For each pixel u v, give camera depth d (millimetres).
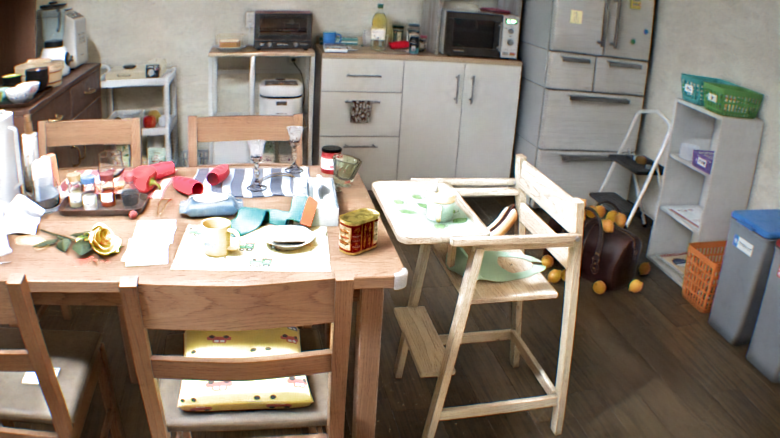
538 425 1950
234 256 1412
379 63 3506
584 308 2709
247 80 3832
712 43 3010
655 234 3206
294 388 1301
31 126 1773
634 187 3890
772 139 2602
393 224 1614
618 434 1897
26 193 1688
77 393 1276
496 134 3803
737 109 2618
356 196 1834
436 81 3609
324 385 1414
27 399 1208
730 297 2432
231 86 3825
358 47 3742
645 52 3501
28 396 1218
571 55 3419
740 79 2810
